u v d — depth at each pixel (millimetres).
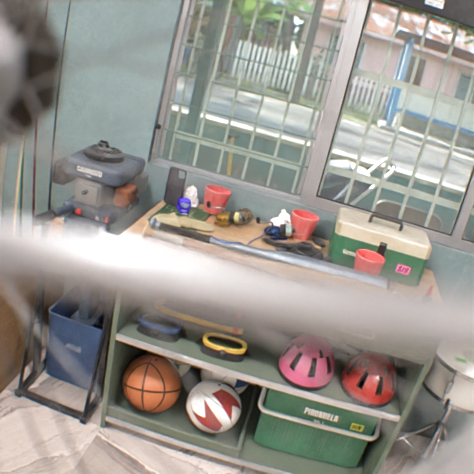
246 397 2461
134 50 2206
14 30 242
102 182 1958
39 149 189
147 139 2317
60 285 120
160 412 2219
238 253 1828
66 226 2023
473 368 1980
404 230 2099
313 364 2102
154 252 118
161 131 2348
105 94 2284
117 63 223
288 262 1870
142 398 2084
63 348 2269
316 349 1960
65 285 119
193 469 2048
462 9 1911
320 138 2247
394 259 2016
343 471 2125
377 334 108
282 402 2091
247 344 2128
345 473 2115
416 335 106
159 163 2384
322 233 2323
